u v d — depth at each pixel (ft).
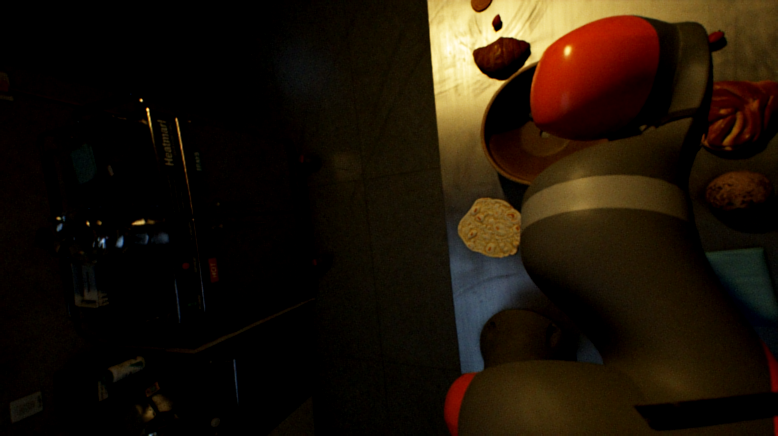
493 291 3.185
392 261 6.725
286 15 7.256
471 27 3.077
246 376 5.877
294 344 6.933
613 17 1.218
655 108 1.247
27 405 5.039
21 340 5.050
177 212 4.623
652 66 1.164
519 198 3.018
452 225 3.293
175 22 8.602
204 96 8.475
